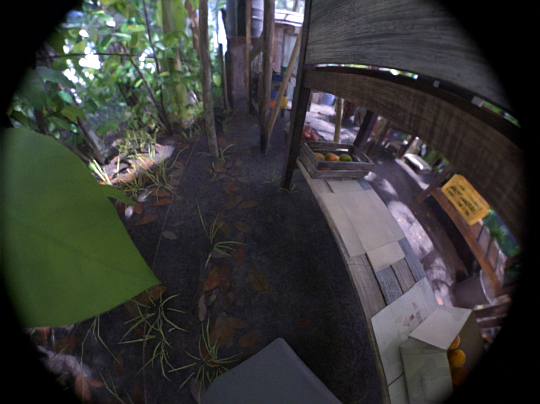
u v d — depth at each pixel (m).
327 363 0.352
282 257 0.700
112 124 0.727
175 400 0.196
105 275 0.123
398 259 0.401
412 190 1.133
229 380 0.255
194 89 1.782
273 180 1.044
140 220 0.641
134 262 0.177
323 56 0.284
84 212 0.118
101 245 0.133
